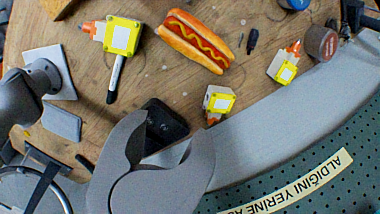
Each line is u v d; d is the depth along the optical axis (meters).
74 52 0.210
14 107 0.120
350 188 0.082
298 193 0.149
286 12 0.175
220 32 0.217
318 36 0.167
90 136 0.398
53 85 0.223
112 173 0.070
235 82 0.298
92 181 0.061
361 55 0.139
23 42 0.153
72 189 0.927
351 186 0.082
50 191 0.786
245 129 0.329
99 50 0.219
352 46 0.168
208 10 0.189
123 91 0.292
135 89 0.292
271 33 0.213
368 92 0.112
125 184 0.067
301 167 0.171
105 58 0.233
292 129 0.240
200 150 0.106
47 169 0.480
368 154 0.076
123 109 0.329
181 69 0.269
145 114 0.133
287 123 0.256
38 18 0.136
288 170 0.186
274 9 0.176
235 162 0.293
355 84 0.147
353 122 0.122
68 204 0.499
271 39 0.222
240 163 0.283
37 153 0.468
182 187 0.075
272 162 0.234
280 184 0.182
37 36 0.160
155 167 0.095
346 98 0.161
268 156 0.248
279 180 0.187
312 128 0.205
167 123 0.373
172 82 0.289
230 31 0.216
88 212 0.536
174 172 0.082
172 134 0.405
